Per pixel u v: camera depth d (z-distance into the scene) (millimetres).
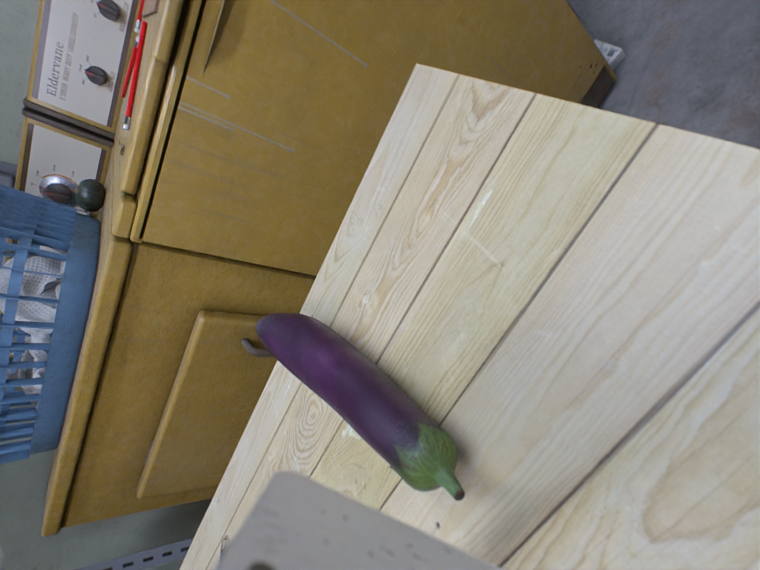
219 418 844
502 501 187
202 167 569
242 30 502
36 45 808
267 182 629
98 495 840
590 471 160
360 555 66
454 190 241
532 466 179
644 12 919
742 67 762
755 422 125
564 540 164
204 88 516
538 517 173
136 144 528
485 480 196
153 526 1209
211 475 938
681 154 152
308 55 556
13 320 617
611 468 154
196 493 1004
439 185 252
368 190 314
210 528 461
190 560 496
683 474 137
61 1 788
